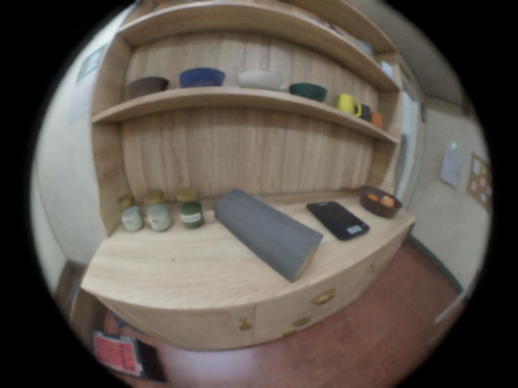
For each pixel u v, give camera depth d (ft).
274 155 1.868
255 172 1.896
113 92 0.670
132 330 1.427
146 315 0.676
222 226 1.371
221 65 1.159
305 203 1.923
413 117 2.850
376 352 1.168
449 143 1.967
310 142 1.928
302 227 1.013
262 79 0.985
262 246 1.019
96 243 1.475
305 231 0.969
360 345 1.601
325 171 2.230
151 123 1.215
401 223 1.480
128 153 1.240
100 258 0.646
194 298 0.678
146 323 0.753
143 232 1.114
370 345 1.469
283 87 1.479
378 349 1.224
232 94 0.941
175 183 1.629
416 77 1.781
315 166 2.130
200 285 0.773
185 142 1.465
